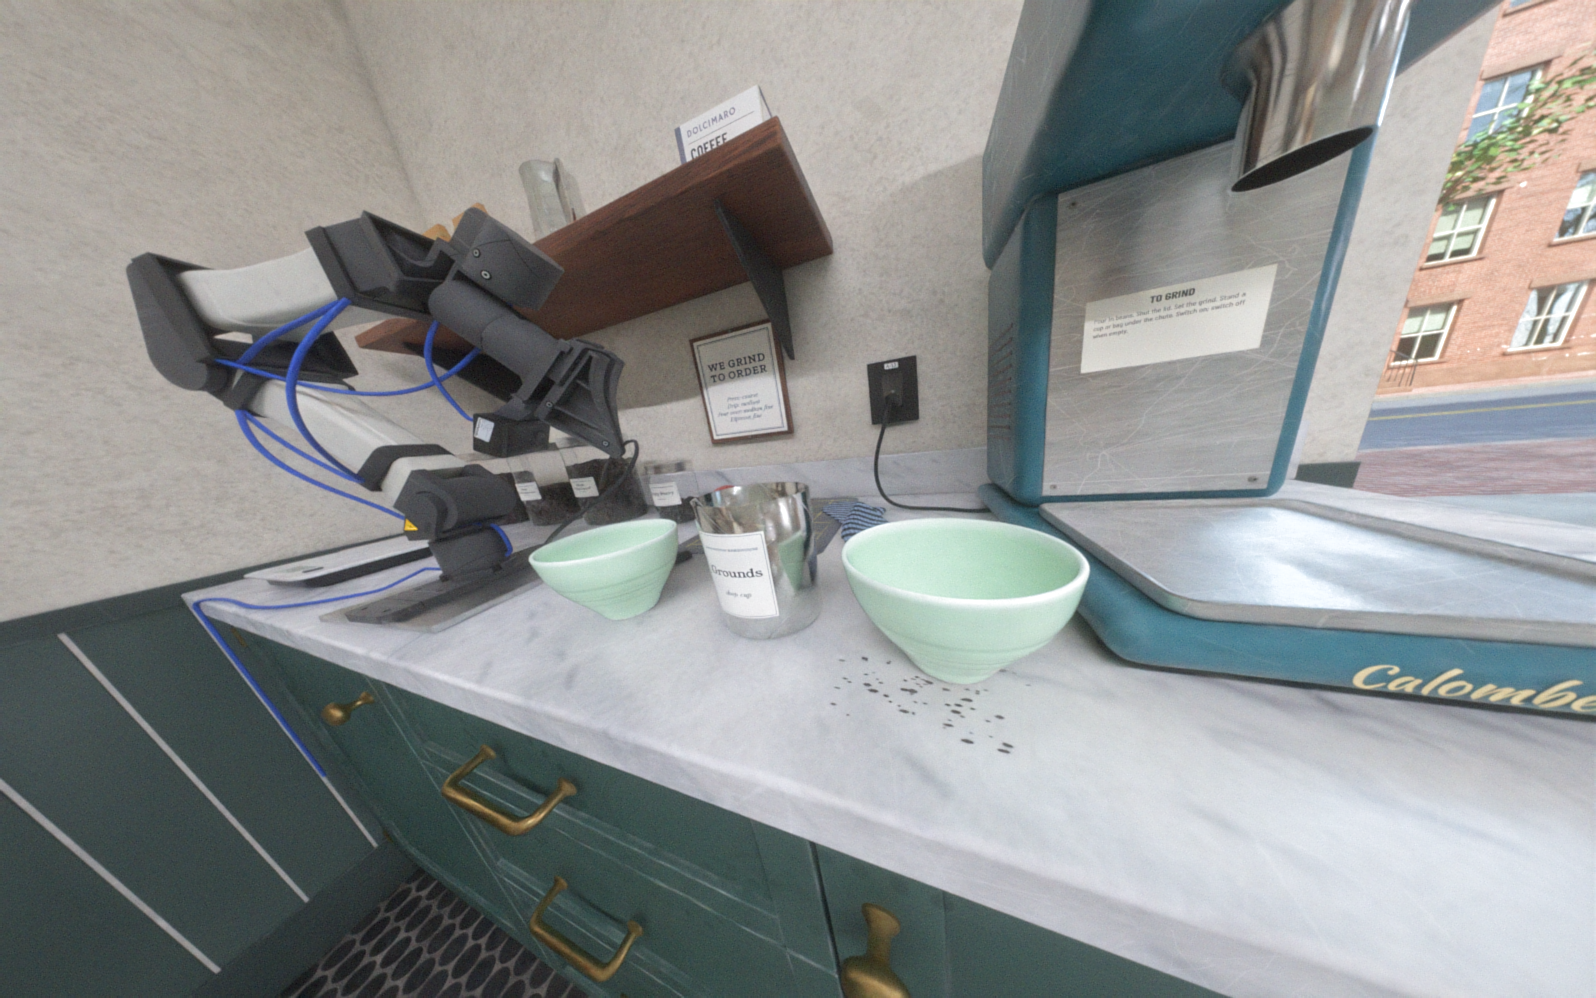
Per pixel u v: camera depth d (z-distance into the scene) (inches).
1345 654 4.82
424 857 25.88
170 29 21.42
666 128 22.37
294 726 24.28
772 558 7.93
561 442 23.97
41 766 17.32
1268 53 5.90
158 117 20.94
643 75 21.84
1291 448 9.73
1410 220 13.74
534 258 10.91
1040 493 12.21
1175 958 3.54
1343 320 15.13
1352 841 3.71
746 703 6.68
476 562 14.59
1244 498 10.01
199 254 21.94
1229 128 8.17
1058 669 6.60
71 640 18.06
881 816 4.52
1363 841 3.70
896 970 6.95
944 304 20.11
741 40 19.49
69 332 18.43
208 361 11.72
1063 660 6.81
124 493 19.51
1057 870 3.79
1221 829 3.94
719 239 18.19
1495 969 2.84
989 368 15.70
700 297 25.25
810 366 24.03
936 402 21.94
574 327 27.83
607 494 11.61
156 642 20.06
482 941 24.55
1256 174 7.00
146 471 20.10
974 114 17.14
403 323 23.90
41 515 17.64
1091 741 5.14
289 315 12.10
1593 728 4.51
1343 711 5.13
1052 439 11.51
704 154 13.70
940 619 4.88
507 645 9.96
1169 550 7.87
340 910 25.66
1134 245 9.40
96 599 18.72
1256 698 5.51
